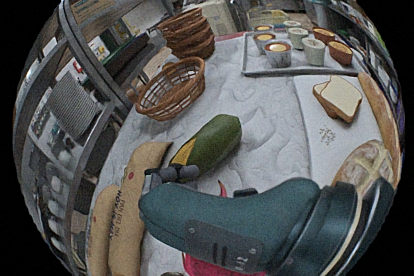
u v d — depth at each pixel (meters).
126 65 0.685
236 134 0.244
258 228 0.055
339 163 0.166
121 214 0.215
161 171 0.150
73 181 0.303
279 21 1.280
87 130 0.419
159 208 0.080
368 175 0.082
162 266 0.182
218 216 0.068
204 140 0.236
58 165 0.436
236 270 0.056
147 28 3.407
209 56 0.532
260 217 0.058
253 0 3.578
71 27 0.220
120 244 0.179
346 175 0.113
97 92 0.664
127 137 0.422
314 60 0.299
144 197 0.094
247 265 0.051
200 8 0.404
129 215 0.215
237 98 0.350
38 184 1.708
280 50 0.322
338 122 0.200
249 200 0.071
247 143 0.275
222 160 0.274
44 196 0.273
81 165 0.342
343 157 0.167
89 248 0.176
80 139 0.413
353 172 0.104
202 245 0.063
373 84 0.149
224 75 0.416
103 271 0.152
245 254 0.051
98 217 0.226
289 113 0.276
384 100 0.110
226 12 1.494
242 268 0.052
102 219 0.228
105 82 0.439
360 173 0.093
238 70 0.408
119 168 0.359
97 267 0.147
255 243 0.051
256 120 0.296
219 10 1.429
